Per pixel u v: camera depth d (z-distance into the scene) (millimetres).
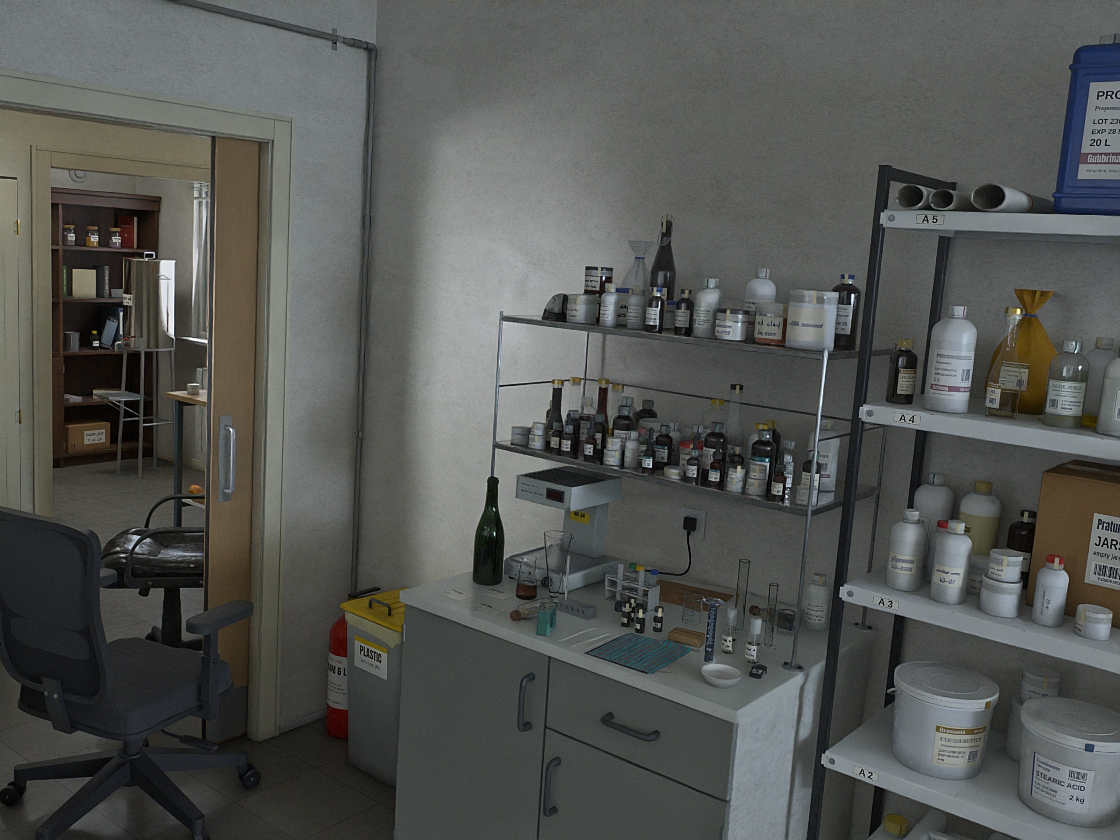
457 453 3775
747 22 2950
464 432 3746
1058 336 2514
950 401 2285
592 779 2533
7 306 4393
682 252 3137
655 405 3237
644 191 3203
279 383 3744
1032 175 2523
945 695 2354
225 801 3485
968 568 2317
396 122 3838
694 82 3068
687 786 2372
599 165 3298
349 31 3777
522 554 3095
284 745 3892
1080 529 2263
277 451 3780
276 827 3353
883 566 2586
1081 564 2267
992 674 2671
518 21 3454
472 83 3597
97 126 4902
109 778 3246
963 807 2288
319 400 3912
